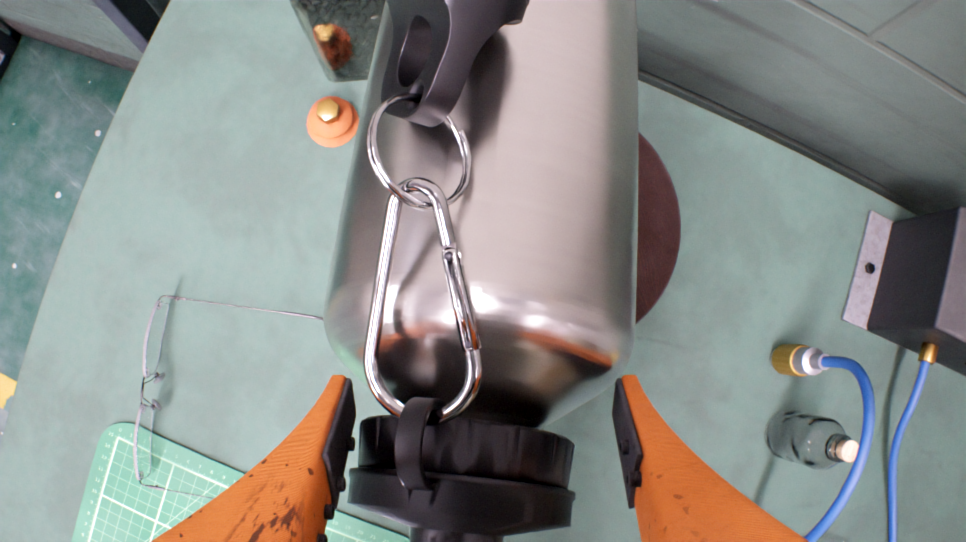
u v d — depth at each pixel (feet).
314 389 1.690
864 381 1.343
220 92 1.728
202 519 0.361
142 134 1.703
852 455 1.440
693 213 1.797
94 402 1.641
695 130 1.816
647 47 1.831
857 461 1.259
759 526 0.352
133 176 1.694
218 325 1.683
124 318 1.665
